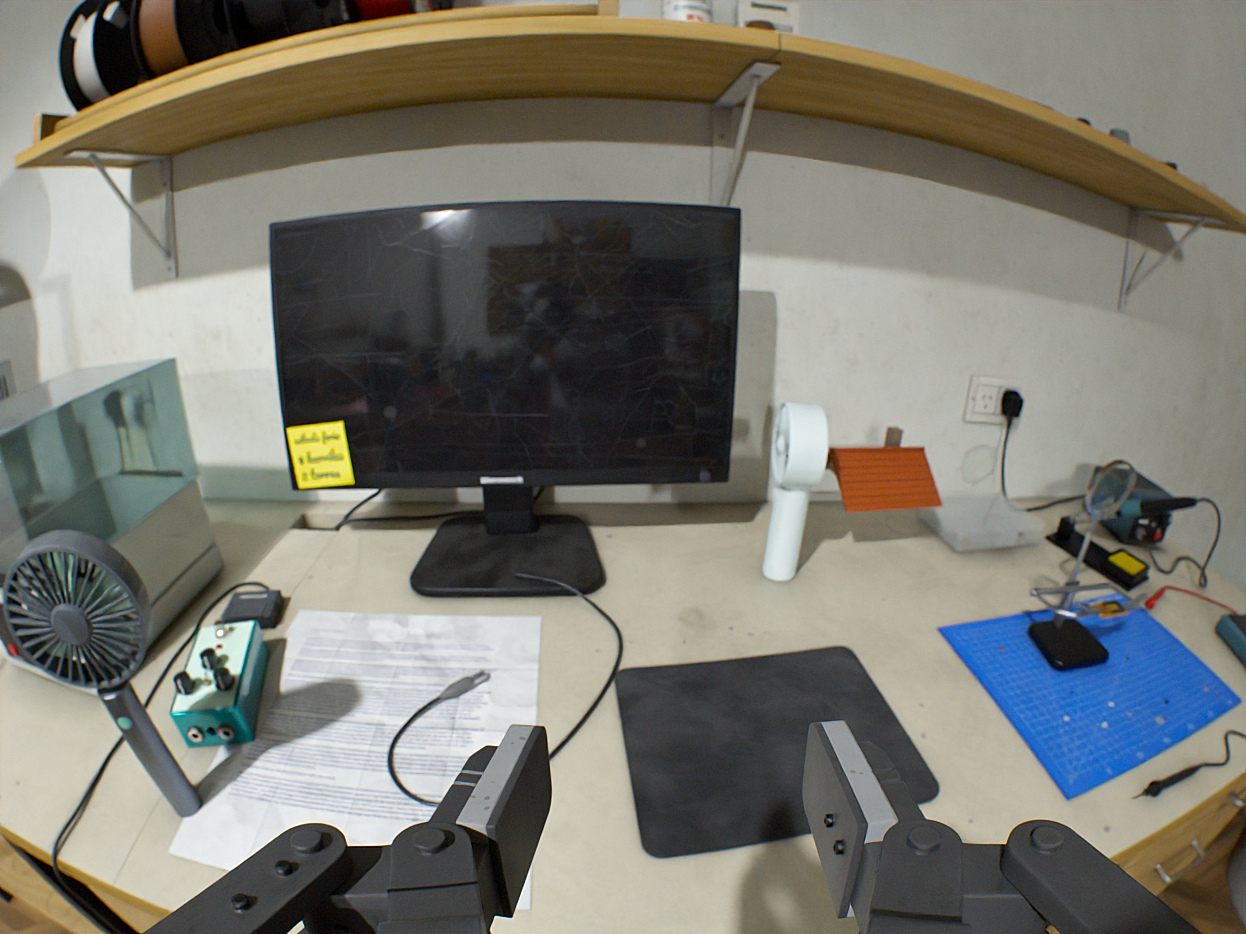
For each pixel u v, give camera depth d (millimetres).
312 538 675
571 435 597
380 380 558
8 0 357
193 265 631
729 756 390
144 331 659
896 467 640
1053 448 801
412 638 512
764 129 611
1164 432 800
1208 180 594
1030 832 57
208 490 766
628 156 622
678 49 407
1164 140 575
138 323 653
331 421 565
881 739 394
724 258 554
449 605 566
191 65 386
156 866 243
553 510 772
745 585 612
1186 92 528
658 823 336
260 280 650
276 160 589
